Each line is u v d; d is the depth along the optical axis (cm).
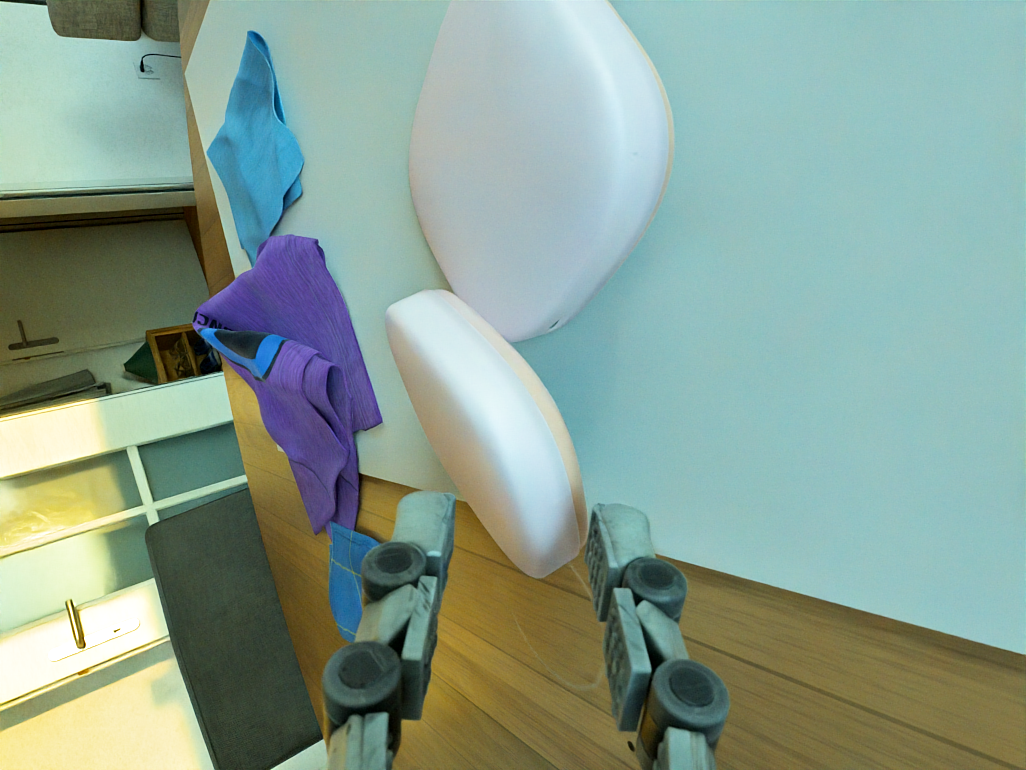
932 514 12.4
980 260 10.8
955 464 11.9
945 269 11.3
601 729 23.8
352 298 33.3
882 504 13.1
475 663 31.7
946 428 11.8
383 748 9.3
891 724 14.3
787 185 13.2
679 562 18.5
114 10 200.2
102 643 192.6
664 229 16.0
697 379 16.3
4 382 360.7
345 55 27.8
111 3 197.7
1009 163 10.2
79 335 376.1
